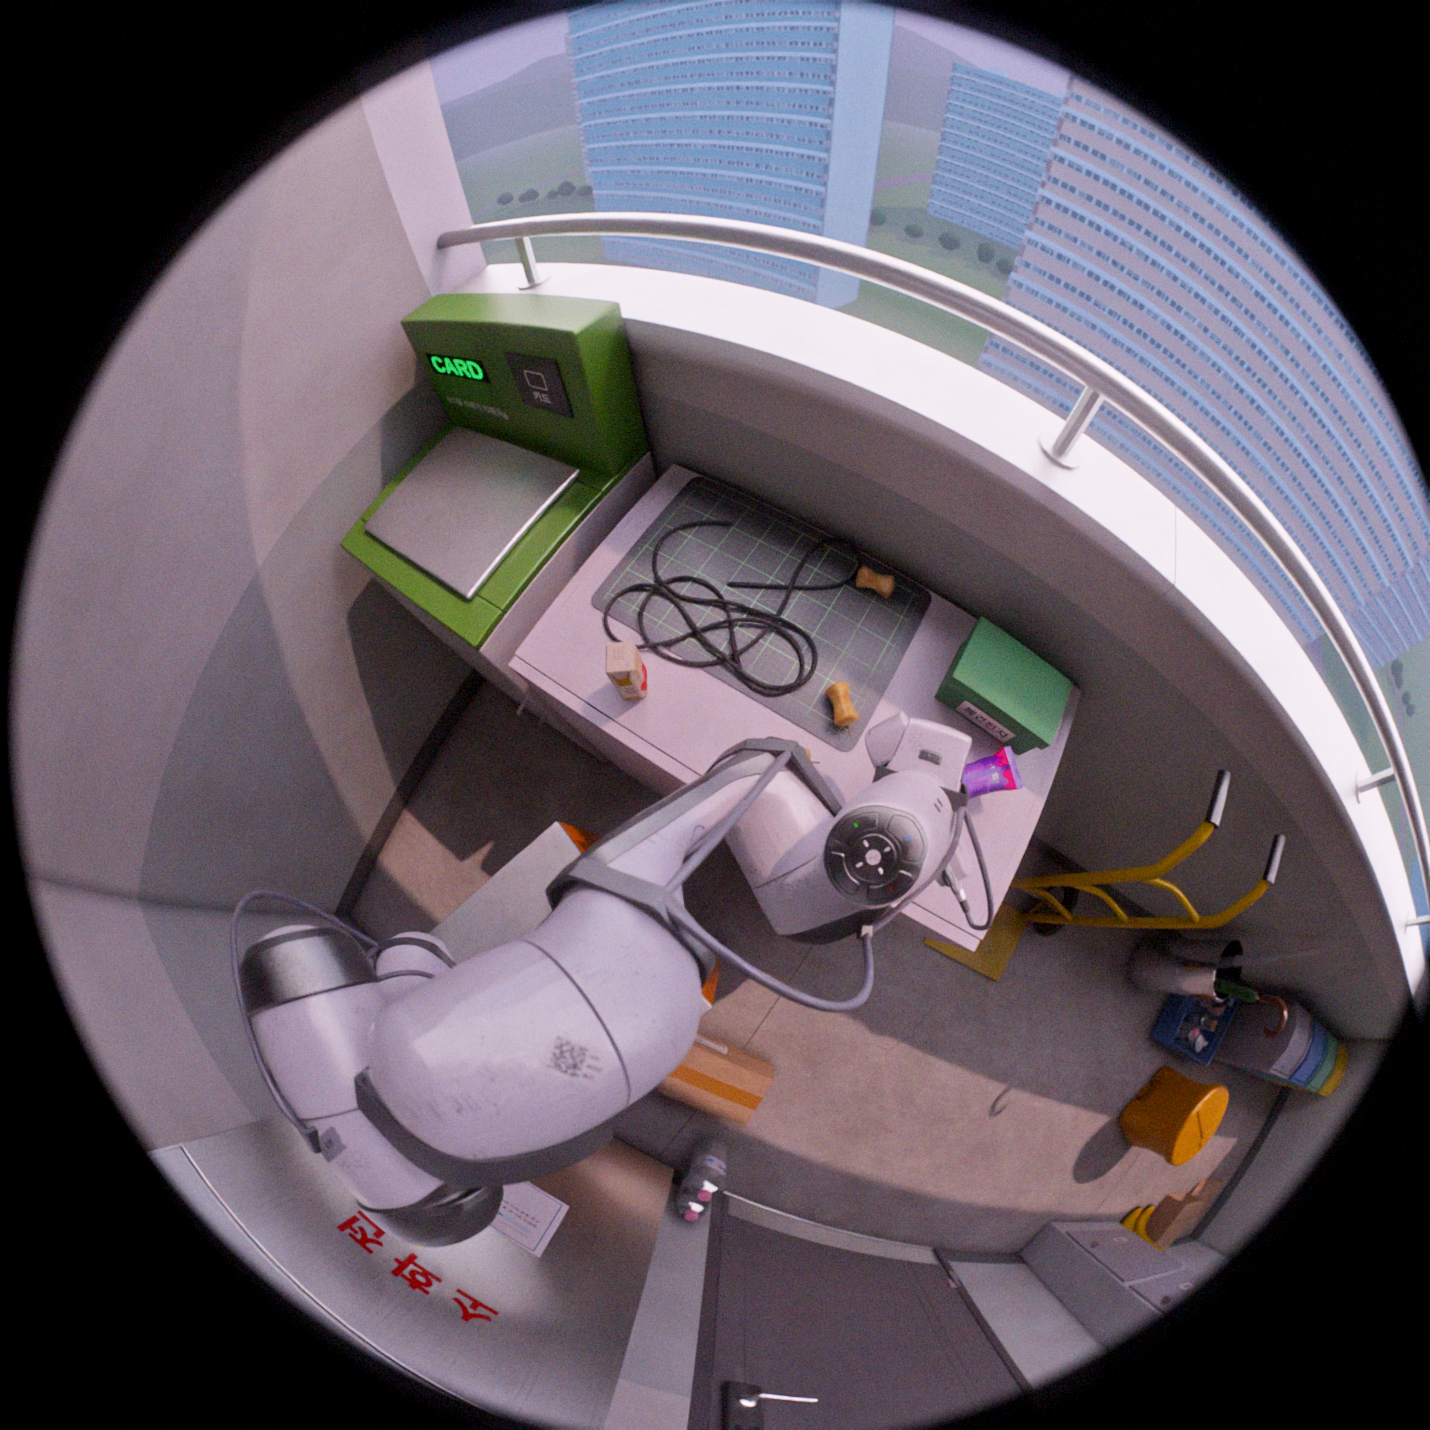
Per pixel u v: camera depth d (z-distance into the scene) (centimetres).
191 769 62.2
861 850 33.6
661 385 68.6
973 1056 128.7
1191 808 74.6
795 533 79.8
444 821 151.0
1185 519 47.3
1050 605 64.0
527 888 82.0
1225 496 33.5
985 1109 122.2
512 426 79.2
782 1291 68.0
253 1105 38.1
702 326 54.7
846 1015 134.8
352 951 21.4
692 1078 116.7
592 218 44.9
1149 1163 100.5
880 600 76.4
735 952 140.8
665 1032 22.3
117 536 26.1
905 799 34.6
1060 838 128.9
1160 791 78.8
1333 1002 61.4
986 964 136.7
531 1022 18.4
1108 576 52.2
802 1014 135.2
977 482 54.6
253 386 40.9
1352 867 37.7
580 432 71.6
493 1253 38.4
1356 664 26.7
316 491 70.2
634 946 24.3
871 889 33.1
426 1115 13.4
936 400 50.5
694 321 55.2
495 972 20.1
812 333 54.2
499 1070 16.1
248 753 79.7
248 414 43.8
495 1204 16.4
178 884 60.3
